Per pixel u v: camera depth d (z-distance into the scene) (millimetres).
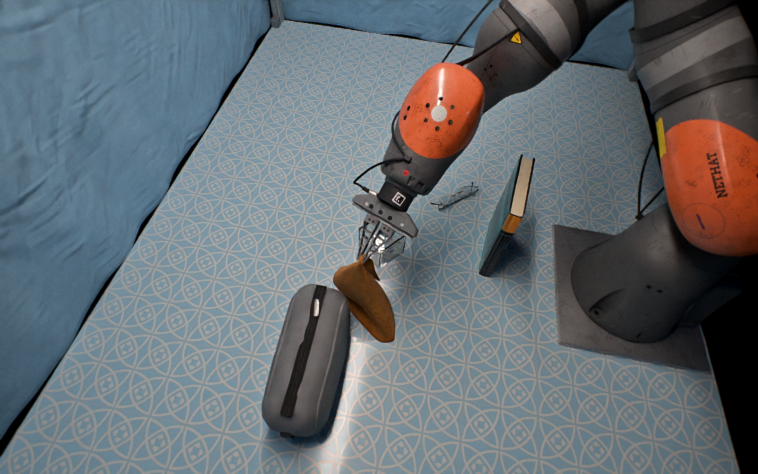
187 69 1024
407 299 883
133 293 865
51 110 681
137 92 874
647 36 583
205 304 858
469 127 617
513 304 886
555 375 805
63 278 767
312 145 1129
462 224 1000
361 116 1203
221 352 804
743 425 1491
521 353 827
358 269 698
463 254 952
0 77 593
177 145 1049
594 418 763
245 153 1102
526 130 1198
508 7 585
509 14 582
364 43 1412
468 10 1333
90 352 793
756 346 1663
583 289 867
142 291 868
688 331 856
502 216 788
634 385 800
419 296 888
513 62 606
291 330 682
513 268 936
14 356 689
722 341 1669
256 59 1337
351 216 1000
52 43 656
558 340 838
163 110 966
